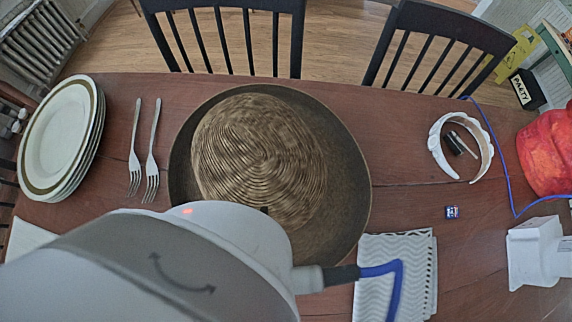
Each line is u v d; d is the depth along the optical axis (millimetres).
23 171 126
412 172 330
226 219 66
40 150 165
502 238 294
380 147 341
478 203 322
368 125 356
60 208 163
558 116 301
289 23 1514
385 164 328
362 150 333
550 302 223
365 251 250
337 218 266
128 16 1317
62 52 853
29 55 540
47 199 136
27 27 479
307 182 182
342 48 1476
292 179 176
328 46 1461
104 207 200
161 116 292
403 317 212
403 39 445
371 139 345
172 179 237
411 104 395
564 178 278
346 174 305
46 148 172
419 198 311
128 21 1289
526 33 1847
